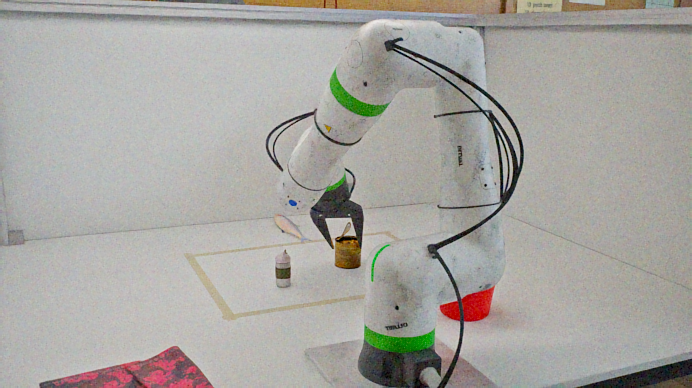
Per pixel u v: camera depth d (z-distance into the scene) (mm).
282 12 2146
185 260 1871
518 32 2288
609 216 1977
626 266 1906
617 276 1823
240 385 1213
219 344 1371
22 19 1876
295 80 2250
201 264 1842
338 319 1505
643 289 1731
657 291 1719
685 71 1701
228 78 2155
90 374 1230
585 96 2026
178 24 2052
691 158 1706
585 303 1629
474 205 1259
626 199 1912
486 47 2462
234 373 1255
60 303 1558
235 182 2247
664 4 3268
